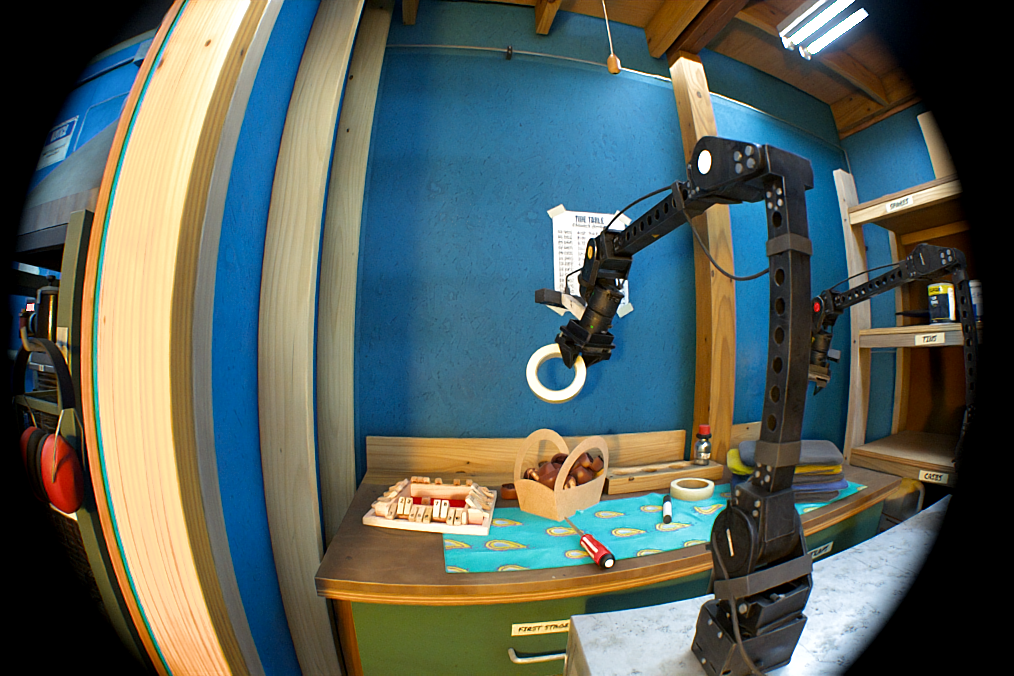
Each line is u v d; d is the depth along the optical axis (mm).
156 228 258
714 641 317
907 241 1063
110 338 249
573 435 1216
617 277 832
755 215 1335
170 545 249
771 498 334
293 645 629
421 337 1171
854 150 1372
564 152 1244
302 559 643
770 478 345
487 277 1200
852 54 969
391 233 1169
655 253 1270
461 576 570
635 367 1248
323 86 675
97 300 251
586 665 369
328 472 1036
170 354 260
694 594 620
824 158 1420
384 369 1155
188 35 261
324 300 1052
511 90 1230
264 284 654
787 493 337
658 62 1314
